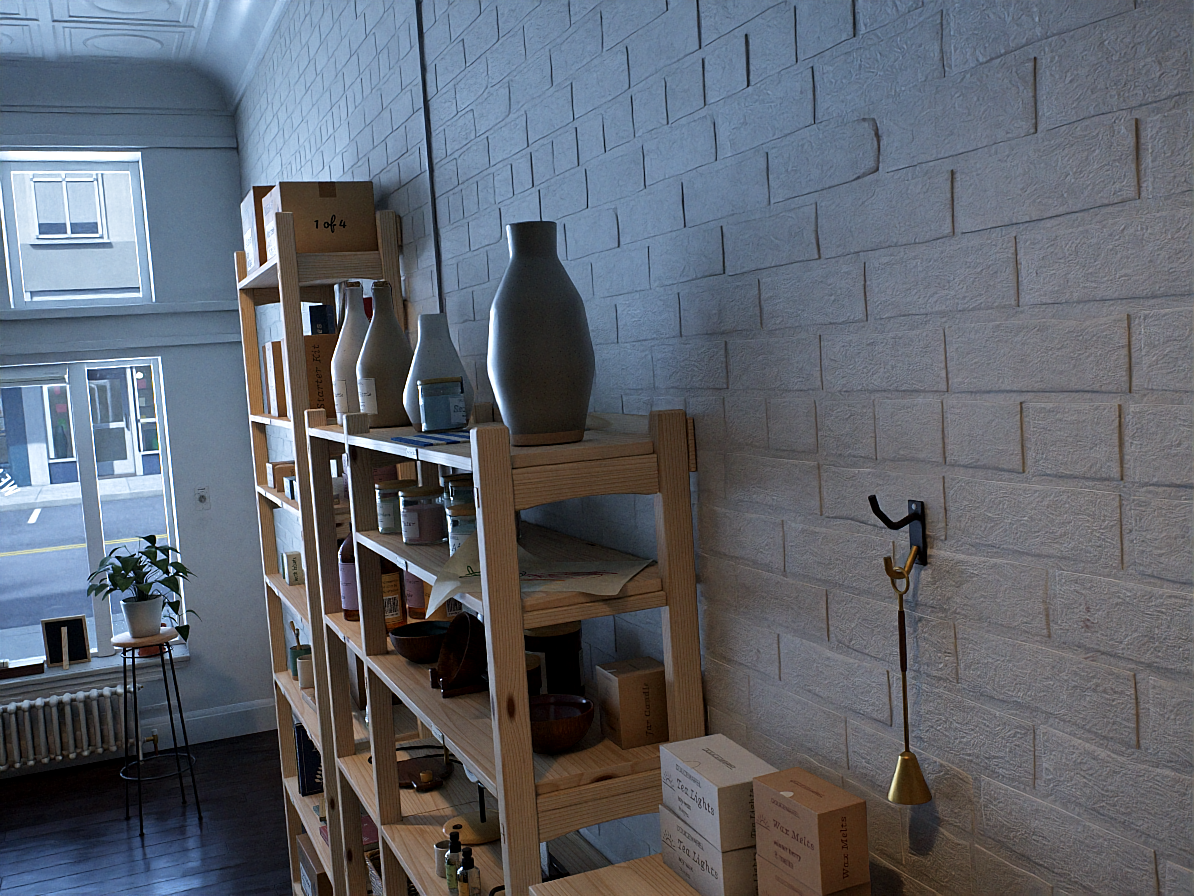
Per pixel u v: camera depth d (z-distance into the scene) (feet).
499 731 4.941
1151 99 2.865
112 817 16.103
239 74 17.029
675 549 5.221
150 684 18.870
